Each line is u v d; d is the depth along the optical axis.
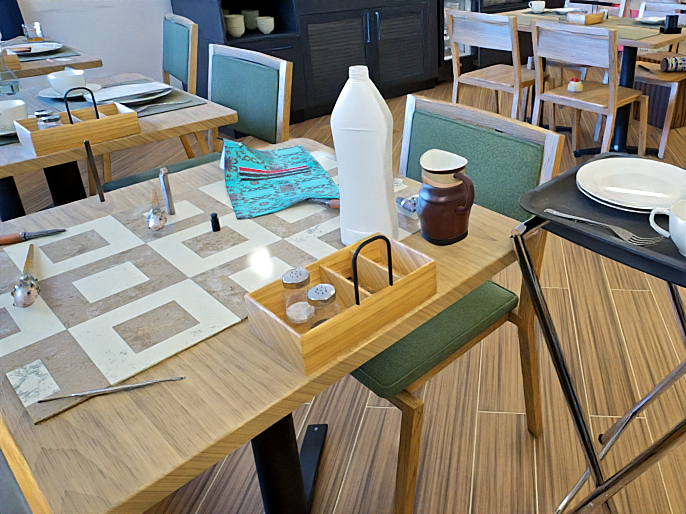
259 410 0.588
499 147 1.241
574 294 2.061
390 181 0.857
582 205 0.922
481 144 1.272
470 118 1.324
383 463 1.391
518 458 1.412
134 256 0.849
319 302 0.648
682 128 3.879
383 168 0.824
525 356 1.327
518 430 1.491
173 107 1.553
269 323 0.654
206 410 0.587
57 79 1.571
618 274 2.188
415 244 0.903
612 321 1.921
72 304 0.738
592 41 2.590
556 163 1.175
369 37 3.997
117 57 3.447
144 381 0.614
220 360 0.654
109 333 0.687
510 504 1.298
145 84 1.670
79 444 0.546
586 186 0.929
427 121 1.375
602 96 2.861
